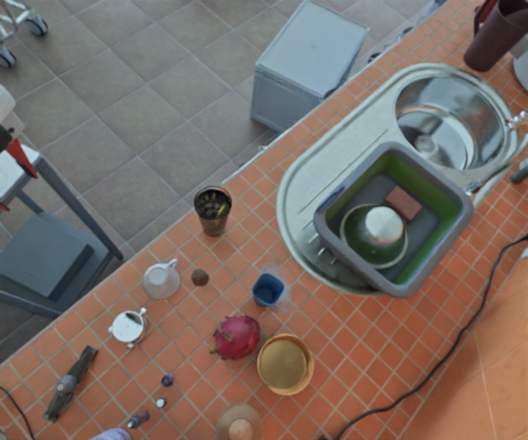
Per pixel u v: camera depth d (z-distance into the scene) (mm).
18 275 1513
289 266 960
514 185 1148
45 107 2107
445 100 1377
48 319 1693
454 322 958
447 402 791
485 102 1289
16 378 792
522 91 1308
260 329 891
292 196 1043
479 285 1006
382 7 2783
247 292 921
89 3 2442
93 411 786
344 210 1022
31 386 789
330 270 974
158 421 794
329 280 957
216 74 2349
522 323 792
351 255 856
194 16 2514
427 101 1398
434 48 1336
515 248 1064
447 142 1374
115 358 830
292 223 1011
